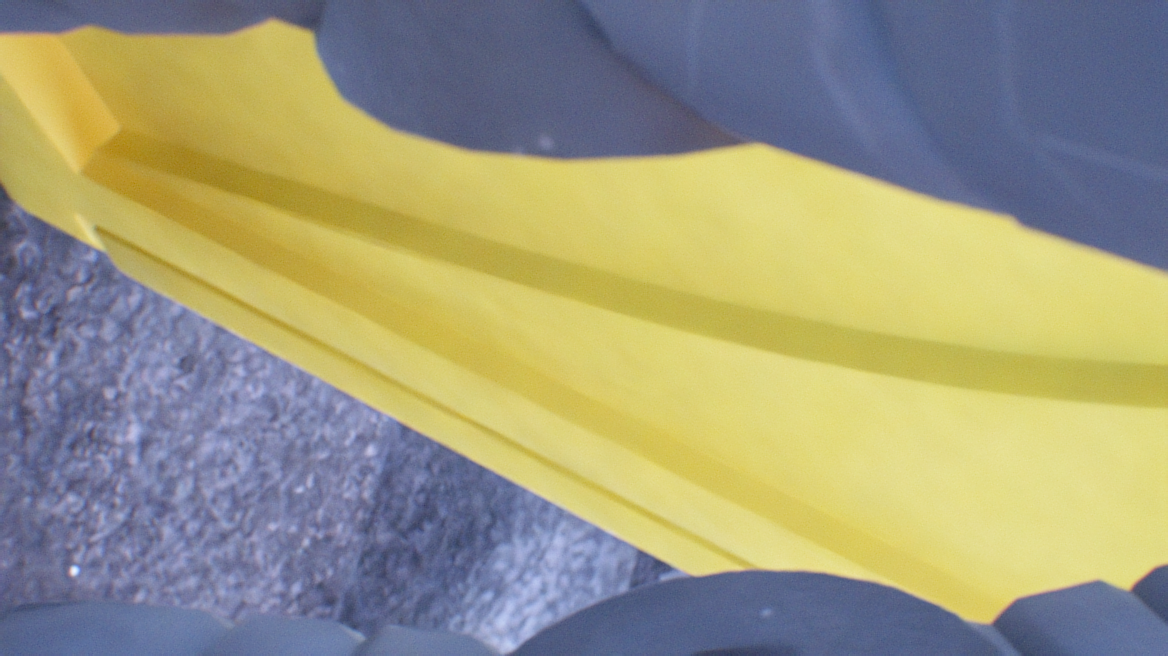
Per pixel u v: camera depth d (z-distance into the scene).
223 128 1.181
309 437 1.654
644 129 0.053
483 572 1.851
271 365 1.602
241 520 1.634
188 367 1.547
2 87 1.236
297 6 0.056
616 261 1.002
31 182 1.328
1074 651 0.072
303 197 1.156
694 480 1.032
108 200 1.262
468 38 0.053
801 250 0.890
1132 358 0.795
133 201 1.241
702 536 1.068
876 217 0.837
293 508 1.667
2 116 1.273
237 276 1.216
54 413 1.477
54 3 0.059
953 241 0.815
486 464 1.187
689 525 1.068
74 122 1.256
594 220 0.986
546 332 1.054
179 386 1.547
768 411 0.966
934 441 0.891
